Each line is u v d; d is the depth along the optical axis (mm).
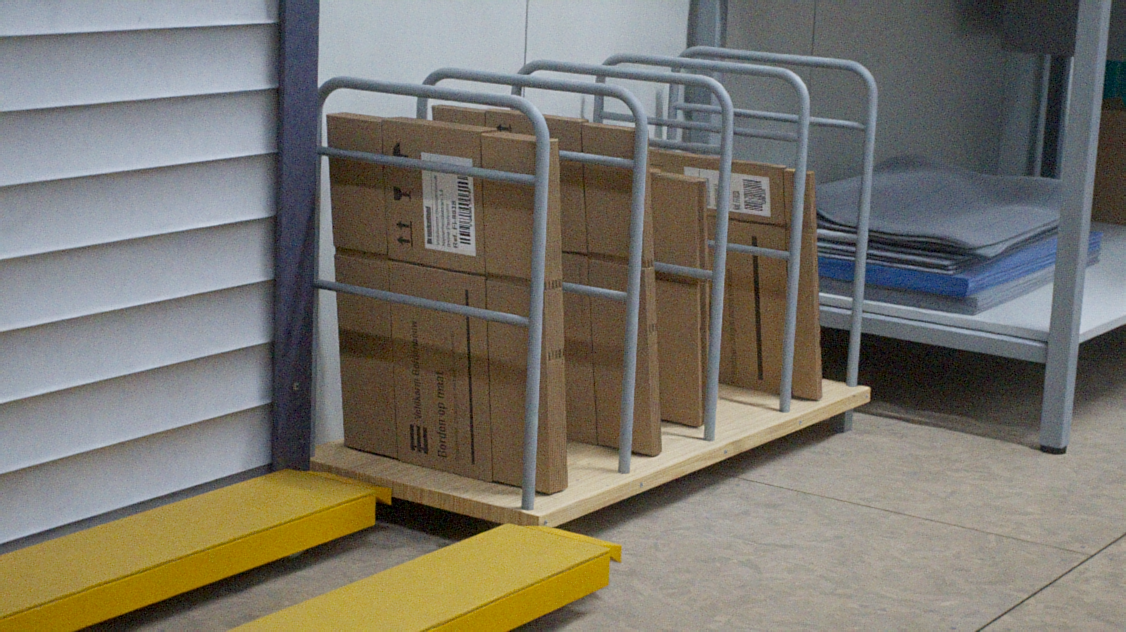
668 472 3158
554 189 2863
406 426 3088
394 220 3000
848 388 3684
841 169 4493
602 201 3095
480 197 2903
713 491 3301
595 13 3634
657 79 3258
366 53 3147
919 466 3495
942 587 2899
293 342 2991
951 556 3034
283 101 2900
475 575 2599
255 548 2741
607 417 3214
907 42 4666
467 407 3014
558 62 3357
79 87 2623
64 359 2670
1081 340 3629
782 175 3459
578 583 2674
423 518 3101
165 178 2770
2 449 2607
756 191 3498
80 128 2635
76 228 2654
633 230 3031
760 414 3479
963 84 4948
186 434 2875
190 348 2856
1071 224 3529
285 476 2977
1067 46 4691
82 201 2655
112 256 2712
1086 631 2752
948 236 3741
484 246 2923
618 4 3689
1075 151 3507
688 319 3319
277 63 2915
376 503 3163
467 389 3005
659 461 3175
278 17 2902
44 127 2586
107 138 2674
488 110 3161
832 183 4201
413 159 2934
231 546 2701
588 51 3633
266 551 2759
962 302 3730
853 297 3668
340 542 2975
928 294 3762
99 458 2746
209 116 2820
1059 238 3544
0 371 2586
